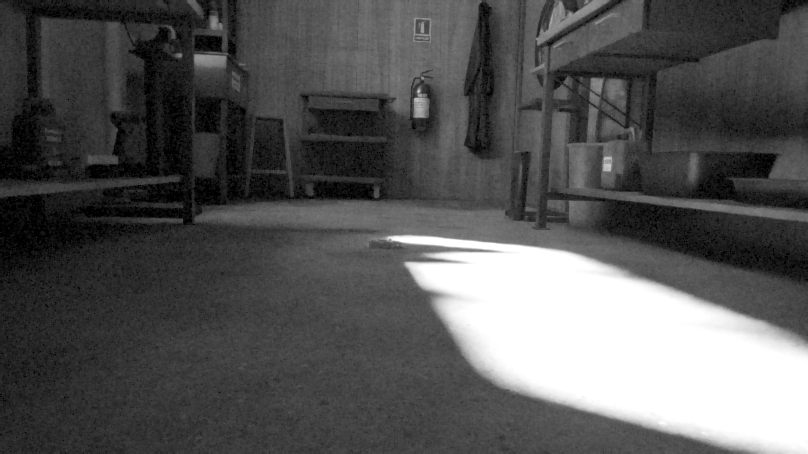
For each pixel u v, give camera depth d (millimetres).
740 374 795
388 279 1391
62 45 2697
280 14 4851
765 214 1353
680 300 1264
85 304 1056
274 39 4865
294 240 2054
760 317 1131
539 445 568
